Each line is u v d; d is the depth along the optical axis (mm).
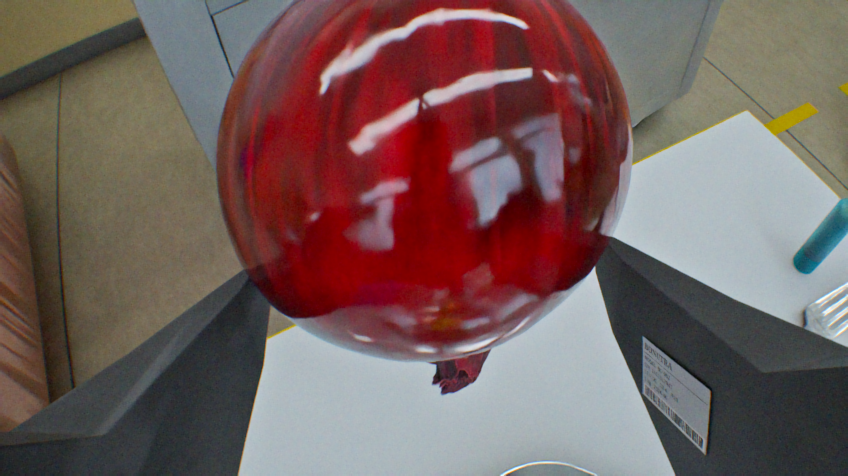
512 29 74
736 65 1726
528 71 73
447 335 81
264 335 106
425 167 68
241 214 78
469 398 302
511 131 71
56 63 1520
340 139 68
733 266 366
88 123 1409
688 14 1153
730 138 442
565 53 78
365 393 299
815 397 56
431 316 77
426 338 81
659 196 399
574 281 90
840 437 52
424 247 71
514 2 77
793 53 1810
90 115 1430
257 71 75
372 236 70
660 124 1520
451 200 70
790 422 61
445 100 68
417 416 294
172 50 468
